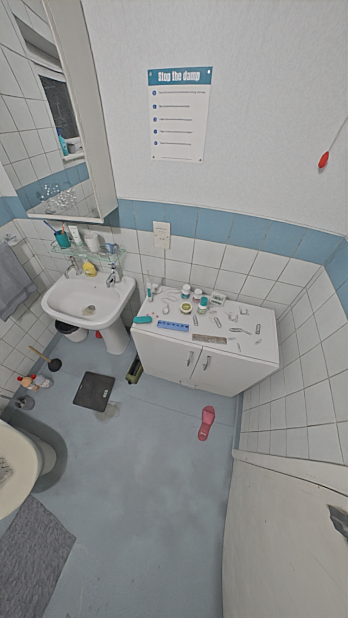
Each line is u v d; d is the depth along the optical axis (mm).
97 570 782
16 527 863
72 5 351
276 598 488
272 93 385
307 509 448
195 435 1252
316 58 333
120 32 376
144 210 784
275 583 495
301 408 641
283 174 528
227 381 1084
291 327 898
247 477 864
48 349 1620
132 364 1501
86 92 431
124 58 405
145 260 1020
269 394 941
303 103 381
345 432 412
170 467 1116
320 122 397
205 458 1151
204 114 466
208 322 928
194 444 1212
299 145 452
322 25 313
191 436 1248
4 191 889
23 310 1274
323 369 585
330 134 407
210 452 1175
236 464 1062
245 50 347
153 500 985
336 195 513
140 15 354
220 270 922
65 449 1160
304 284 825
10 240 989
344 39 316
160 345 937
